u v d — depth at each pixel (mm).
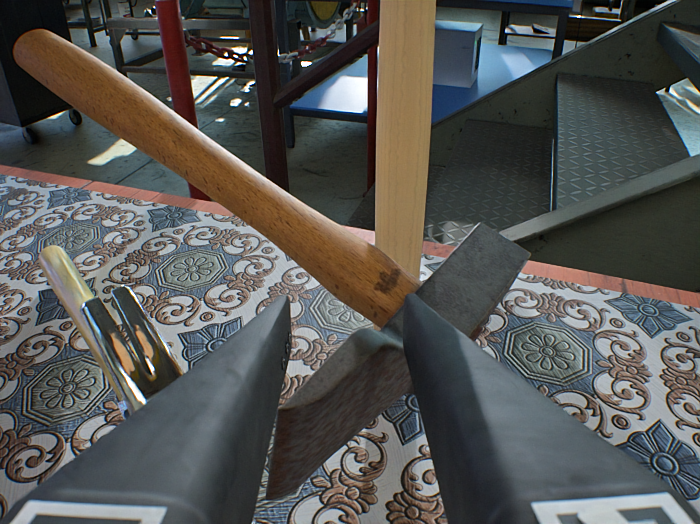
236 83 3788
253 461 89
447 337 116
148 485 63
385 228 287
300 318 367
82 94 249
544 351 336
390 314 194
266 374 108
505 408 83
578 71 1690
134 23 3485
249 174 227
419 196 271
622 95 1520
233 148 2751
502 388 90
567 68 1696
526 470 66
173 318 368
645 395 302
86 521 56
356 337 146
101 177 2495
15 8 2531
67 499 60
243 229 468
